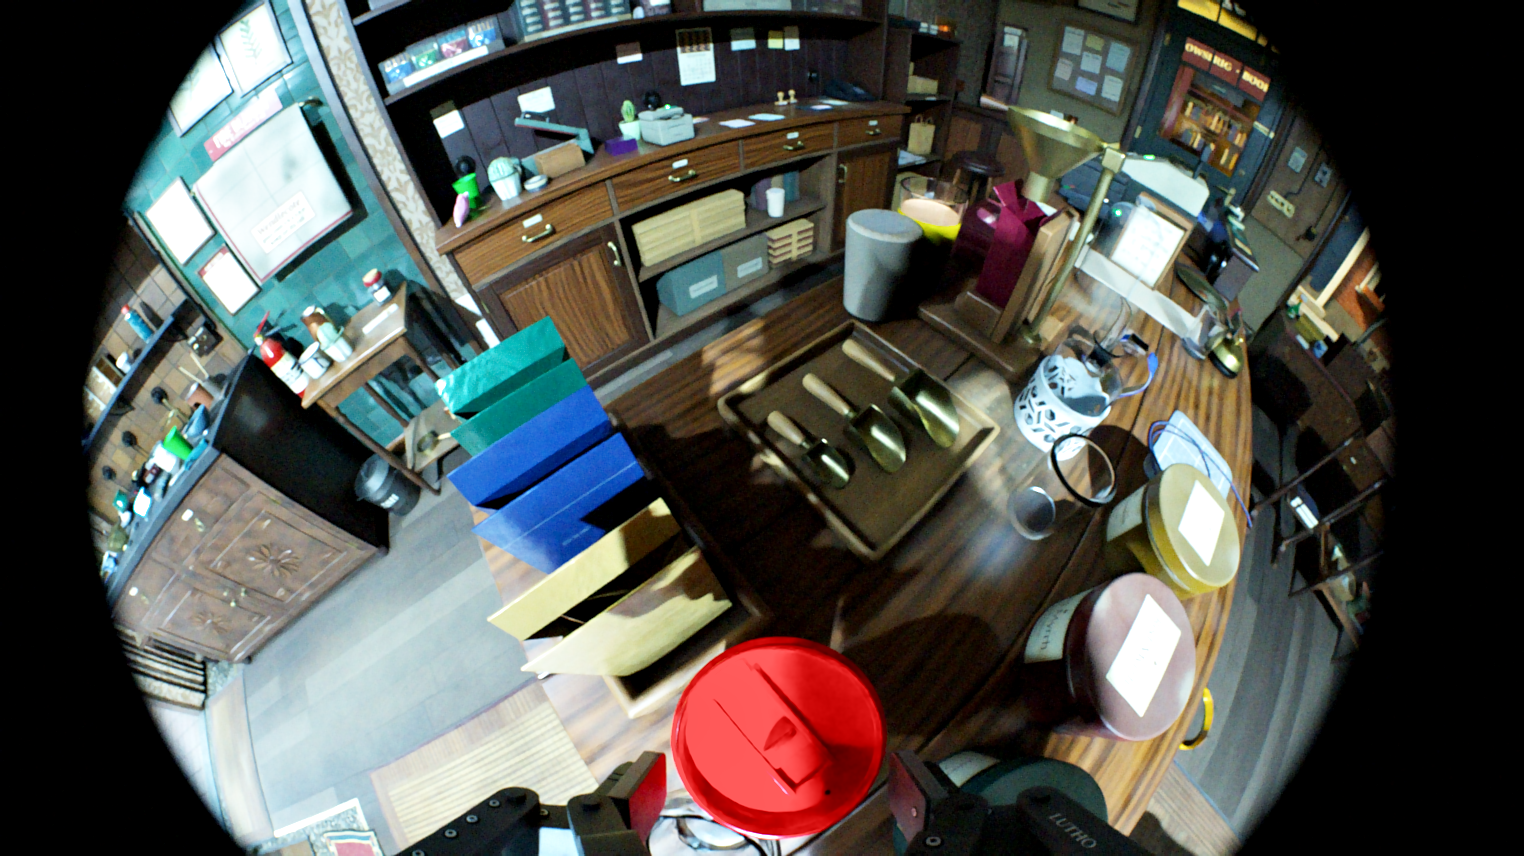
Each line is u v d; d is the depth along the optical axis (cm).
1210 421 33.3
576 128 106.1
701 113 142.0
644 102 124.1
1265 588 74.7
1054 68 168.7
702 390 41.8
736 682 13.6
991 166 160.6
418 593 115.6
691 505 34.2
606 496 21.1
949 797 6.3
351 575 118.5
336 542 102.4
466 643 105.6
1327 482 85.5
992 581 27.7
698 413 40.1
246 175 45.3
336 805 58.5
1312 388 91.8
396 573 120.1
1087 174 72.5
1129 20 96.7
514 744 86.3
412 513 136.6
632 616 15.7
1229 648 69.0
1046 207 70.9
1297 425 108.6
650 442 38.4
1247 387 35.9
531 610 13.7
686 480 35.7
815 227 194.8
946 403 35.8
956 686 23.3
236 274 61.2
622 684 22.0
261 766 55.2
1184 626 15.4
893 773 9.2
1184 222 38.0
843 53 151.0
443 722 88.2
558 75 98.6
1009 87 190.3
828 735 12.2
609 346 154.5
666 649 24.2
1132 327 44.9
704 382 42.5
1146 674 14.5
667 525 16.1
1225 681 62.5
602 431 21.4
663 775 10.0
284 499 78.9
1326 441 86.3
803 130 135.1
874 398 38.8
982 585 27.6
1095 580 25.9
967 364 41.7
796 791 10.9
